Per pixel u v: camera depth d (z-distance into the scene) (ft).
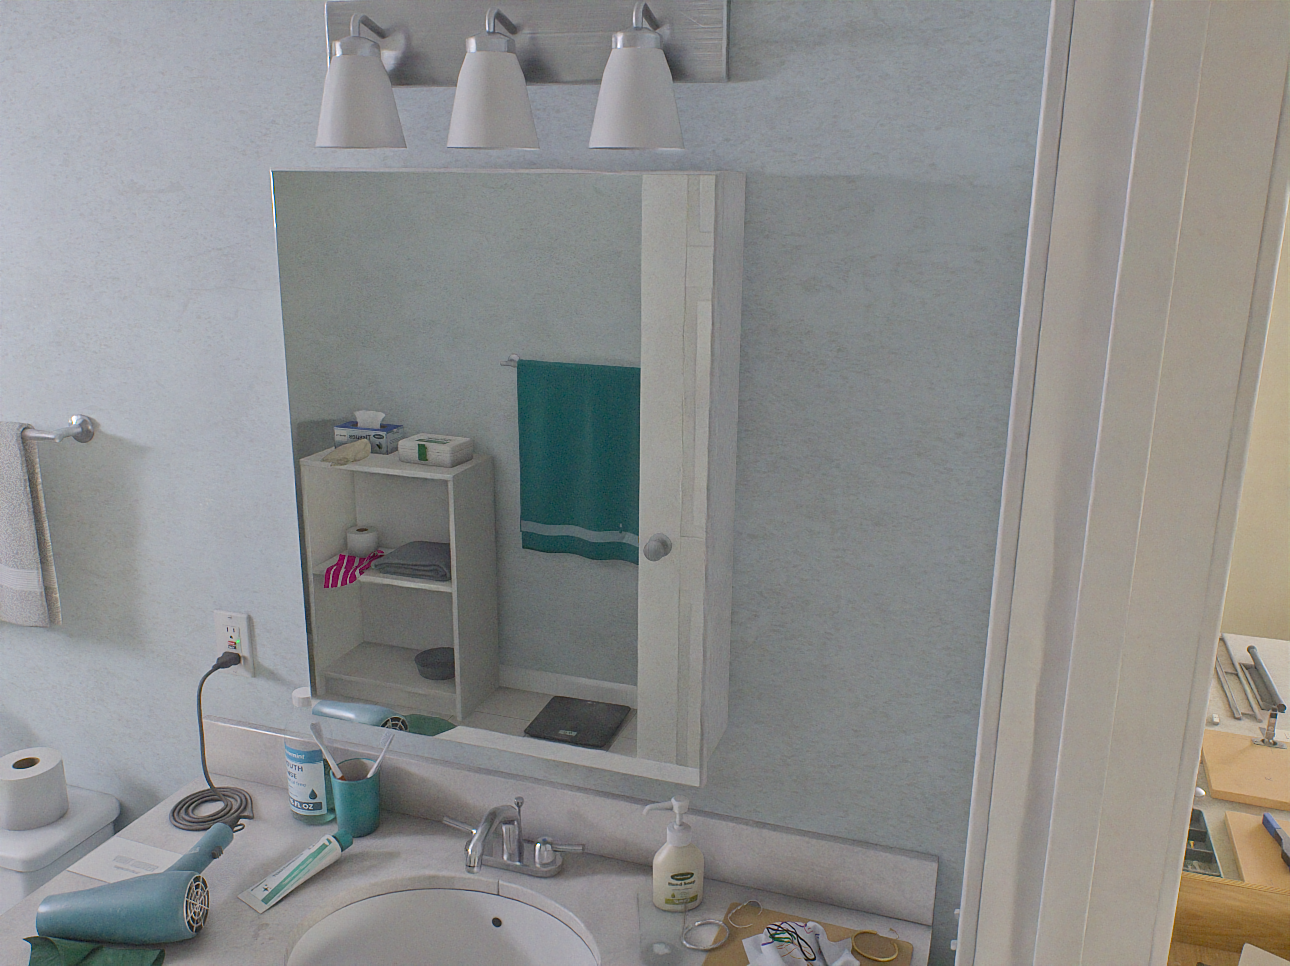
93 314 5.738
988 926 2.741
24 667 6.559
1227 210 2.191
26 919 4.949
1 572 6.061
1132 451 2.325
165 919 4.670
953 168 4.230
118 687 6.350
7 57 5.512
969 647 4.677
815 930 4.764
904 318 4.427
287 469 5.586
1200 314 2.252
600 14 4.444
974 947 2.796
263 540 5.748
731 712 5.117
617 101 4.147
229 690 6.082
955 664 4.715
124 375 5.772
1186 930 4.718
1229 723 7.760
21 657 6.546
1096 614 2.433
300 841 5.558
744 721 5.107
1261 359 2.257
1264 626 14.441
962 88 4.151
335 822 5.727
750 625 4.977
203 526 5.853
